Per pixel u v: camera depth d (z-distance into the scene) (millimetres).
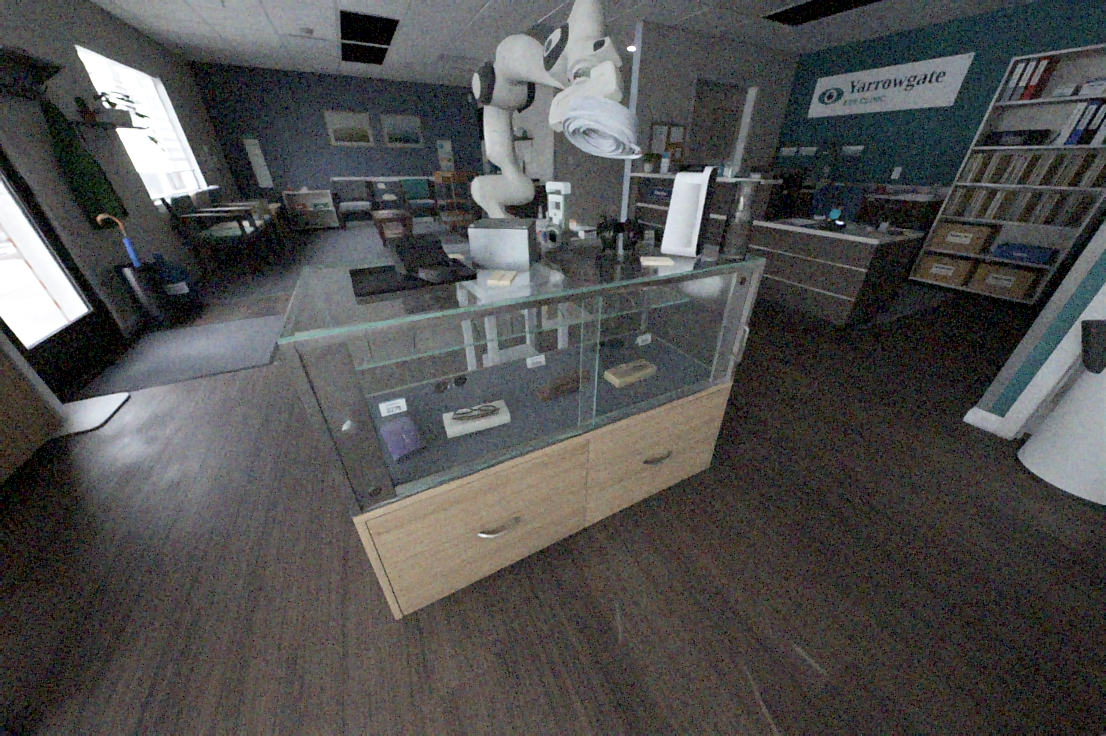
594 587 1156
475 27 3889
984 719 890
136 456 1642
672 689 935
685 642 1026
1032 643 1032
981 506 1443
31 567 1196
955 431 1846
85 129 2832
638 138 4182
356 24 3847
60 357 2134
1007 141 3259
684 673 964
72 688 926
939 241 3748
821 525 1361
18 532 1307
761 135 5037
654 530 1336
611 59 828
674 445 1276
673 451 1290
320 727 867
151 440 1735
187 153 4685
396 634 1037
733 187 3327
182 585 1150
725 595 1138
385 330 638
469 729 866
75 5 3094
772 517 1390
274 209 5664
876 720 886
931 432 1837
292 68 5770
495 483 933
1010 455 1697
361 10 3472
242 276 4121
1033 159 3185
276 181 6376
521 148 5966
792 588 1159
